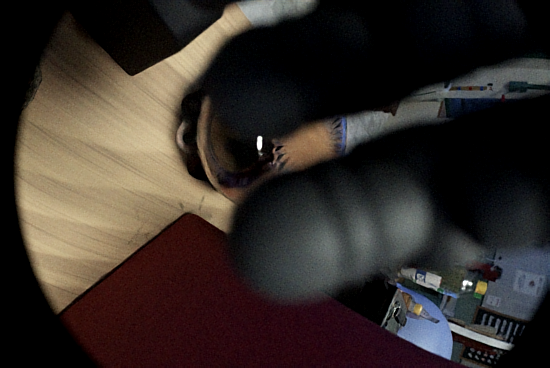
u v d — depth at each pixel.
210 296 0.157
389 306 0.316
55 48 0.152
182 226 0.236
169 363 0.122
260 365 0.112
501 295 2.744
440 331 0.876
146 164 0.222
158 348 0.131
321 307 0.132
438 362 0.094
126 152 0.207
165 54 0.134
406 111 2.437
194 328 0.138
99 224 0.198
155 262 0.201
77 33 0.162
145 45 0.137
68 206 0.178
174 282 0.176
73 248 0.184
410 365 0.096
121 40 0.149
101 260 0.202
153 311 0.157
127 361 0.126
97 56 0.177
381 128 2.451
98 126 0.188
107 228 0.203
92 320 0.160
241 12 0.267
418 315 0.705
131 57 0.163
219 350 0.123
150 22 0.115
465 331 1.260
